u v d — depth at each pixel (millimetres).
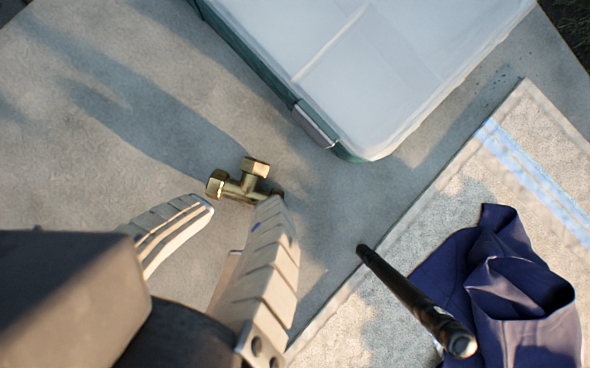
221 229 217
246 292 78
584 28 1086
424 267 227
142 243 110
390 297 229
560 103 235
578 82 235
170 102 207
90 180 206
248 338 60
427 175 229
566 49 232
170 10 202
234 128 212
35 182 202
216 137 212
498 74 228
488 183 230
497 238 211
